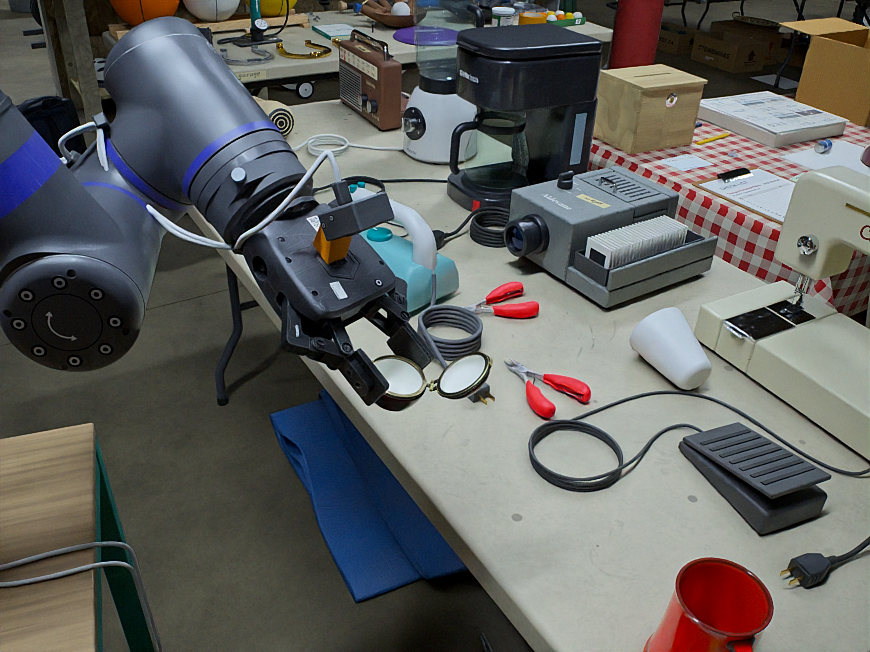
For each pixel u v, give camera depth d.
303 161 1.683
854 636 0.705
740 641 0.582
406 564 1.658
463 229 1.419
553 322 1.157
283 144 0.648
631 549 0.789
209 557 1.679
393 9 2.867
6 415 2.051
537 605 0.727
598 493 0.857
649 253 1.215
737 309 1.088
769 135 1.876
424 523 1.729
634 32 3.457
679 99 1.781
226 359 2.059
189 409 2.106
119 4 2.512
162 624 1.529
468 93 1.395
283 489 1.864
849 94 2.084
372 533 1.726
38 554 0.744
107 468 1.899
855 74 2.054
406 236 1.386
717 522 0.825
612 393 1.014
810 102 2.188
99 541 0.811
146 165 0.640
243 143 0.622
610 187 1.317
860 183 0.942
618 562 0.774
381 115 1.839
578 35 1.411
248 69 2.335
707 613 0.680
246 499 1.831
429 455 0.900
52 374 2.214
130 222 0.602
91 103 3.921
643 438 0.939
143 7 2.511
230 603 1.580
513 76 1.328
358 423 0.983
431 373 1.037
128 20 2.563
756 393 1.024
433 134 1.649
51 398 2.121
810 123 1.935
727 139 1.920
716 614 0.675
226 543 1.715
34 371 2.223
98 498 0.861
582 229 1.204
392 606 1.591
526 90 1.348
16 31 5.981
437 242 1.333
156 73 0.627
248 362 2.302
